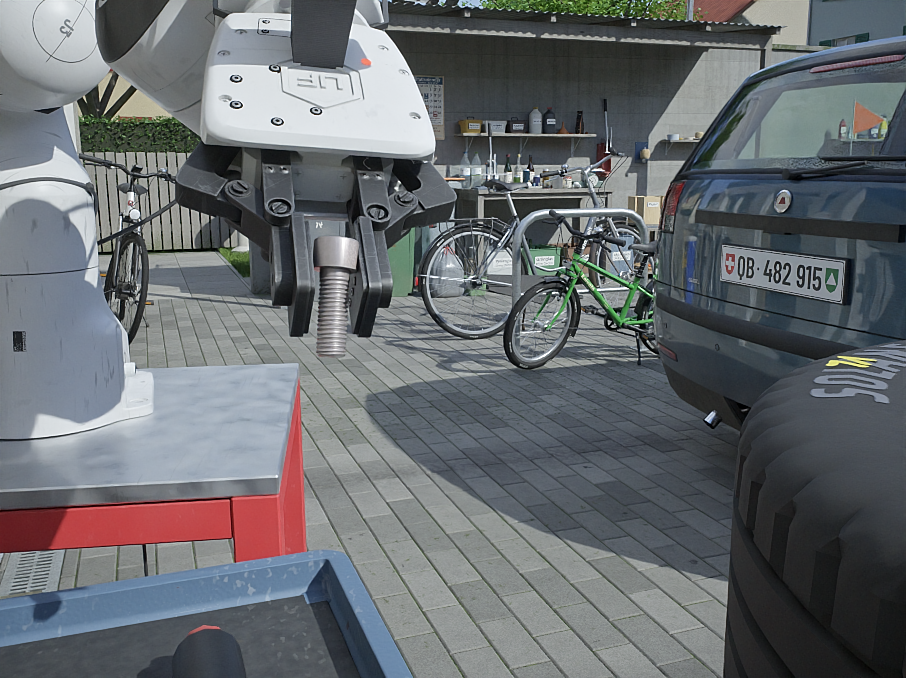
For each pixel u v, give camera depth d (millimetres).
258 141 352
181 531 649
